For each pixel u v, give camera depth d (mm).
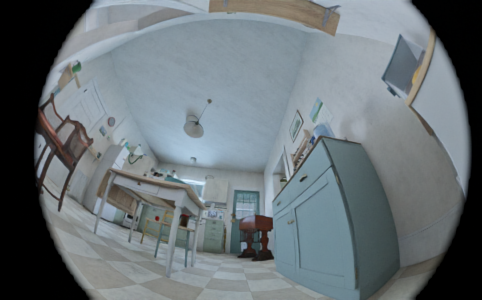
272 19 1067
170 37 1331
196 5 524
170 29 1210
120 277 162
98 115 1326
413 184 276
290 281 626
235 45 1623
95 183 1180
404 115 346
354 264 247
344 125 915
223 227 2936
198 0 425
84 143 434
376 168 567
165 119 2752
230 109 2633
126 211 999
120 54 1192
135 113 2485
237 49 1680
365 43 487
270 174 3534
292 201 951
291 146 2174
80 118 821
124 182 823
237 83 2181
